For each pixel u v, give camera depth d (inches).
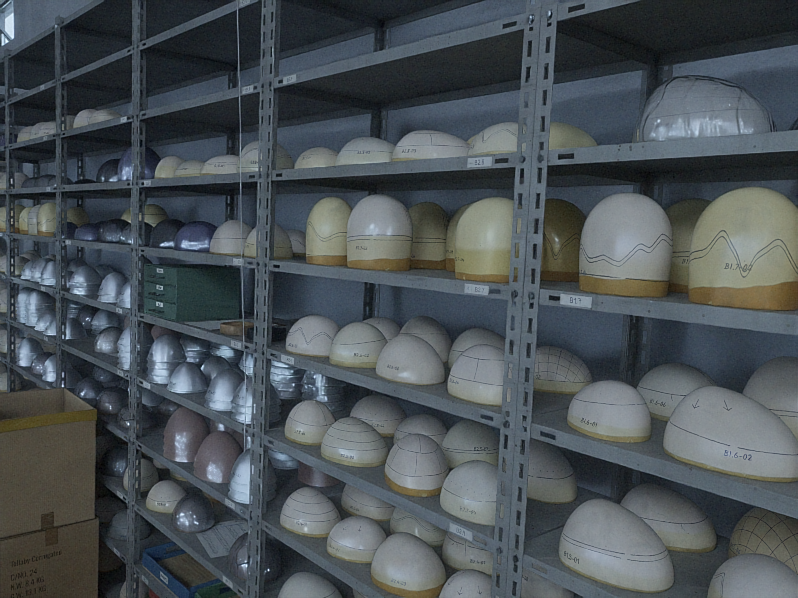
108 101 168.68
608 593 51.79
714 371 67.51
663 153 47.72
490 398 61.68
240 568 95.19
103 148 171.95
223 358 116.58
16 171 233.70
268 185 86.22
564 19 53.46
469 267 62.36
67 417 121.76
